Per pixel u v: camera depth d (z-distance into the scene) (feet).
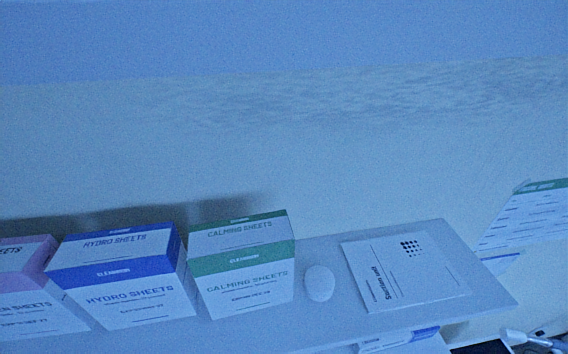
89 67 0.600
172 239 1.207
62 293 1.238
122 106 1.101
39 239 1.167
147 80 1.055
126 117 1.133
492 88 1.380
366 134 1.422
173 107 1.142
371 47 0.659
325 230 1.904
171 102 1.127
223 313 1.441
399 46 0.672
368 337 1.406
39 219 1.390
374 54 0.706
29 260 1.083
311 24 0.521
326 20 0.512
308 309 1.508
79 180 1.286
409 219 2.007
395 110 1.358
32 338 1.393
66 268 1.052
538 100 1.488
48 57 0.537
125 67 0.621
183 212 1.543
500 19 0.586
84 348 1.355
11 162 1.168
